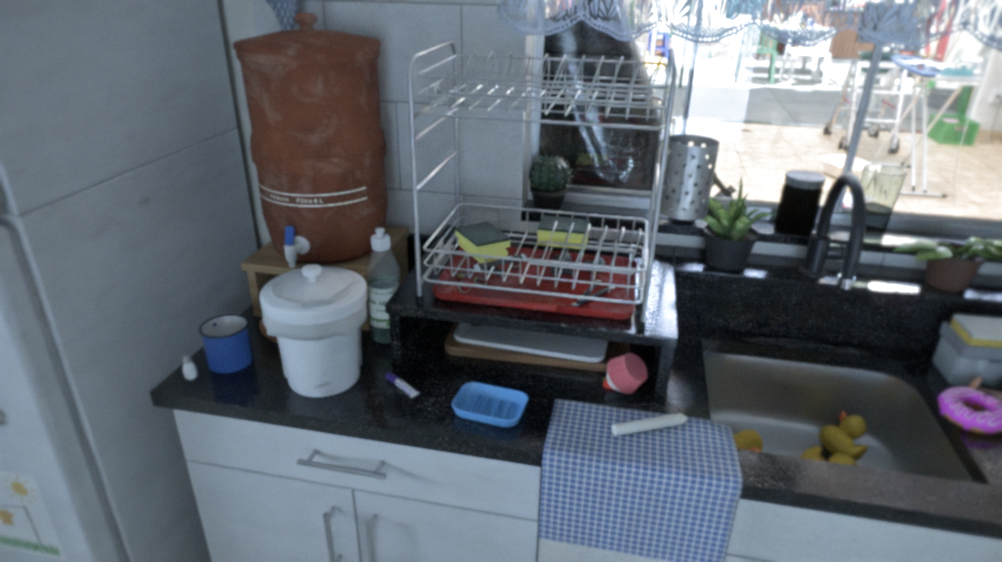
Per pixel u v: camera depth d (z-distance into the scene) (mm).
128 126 1200
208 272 1477
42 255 1051
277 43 1166
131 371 1273
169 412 1397
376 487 1208
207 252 1466
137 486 1324
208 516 1348
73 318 1124
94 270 1158
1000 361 1170
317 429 1118
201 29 1367
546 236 1296
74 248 1111
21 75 983
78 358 1144
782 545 1068
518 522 1170
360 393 1172
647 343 1118
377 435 1095
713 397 1388
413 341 1315
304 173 1234
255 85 1194
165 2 1258
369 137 1281
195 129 1382
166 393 1165
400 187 1547
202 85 1389
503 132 1434
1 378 1069
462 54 1248
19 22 971
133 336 1269
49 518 1210
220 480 1291
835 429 1300
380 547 1277
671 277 1314
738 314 1371
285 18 1382
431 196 1537
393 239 1471
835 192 1238
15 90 976
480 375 1227
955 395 1131
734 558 1101
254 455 1240
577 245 1288
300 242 1302
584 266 1112
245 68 1199
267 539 1339
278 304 1074
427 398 1161
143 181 1251
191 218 1400
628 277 1189
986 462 1031
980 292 1272
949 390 1142
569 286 1266
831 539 1042
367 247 1369
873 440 1334
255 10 1433
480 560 1233
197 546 1546
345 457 1191
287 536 1322
